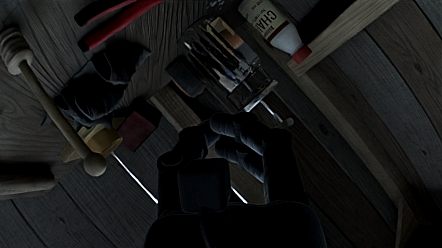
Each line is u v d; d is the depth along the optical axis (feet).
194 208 0.344
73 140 0.449
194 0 1.115
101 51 0.880
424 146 1.896
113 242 1.981
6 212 1.806
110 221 2.011
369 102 2.149
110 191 2.058
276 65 2.540
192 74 1.585
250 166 0.828
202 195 0.342
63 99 0.916
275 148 0.679
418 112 1.754
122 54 0.947
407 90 1.725
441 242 1.734
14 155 0.869
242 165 0.881
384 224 2.472
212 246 0.338
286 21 1.581
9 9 0.406
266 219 0.483
